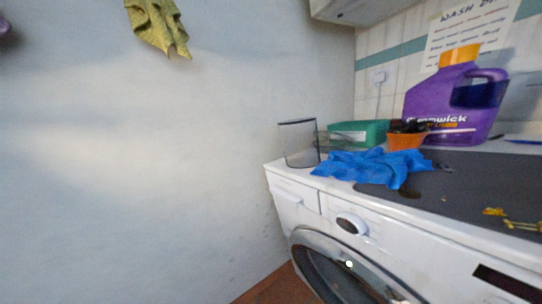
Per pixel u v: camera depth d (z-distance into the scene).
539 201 0.182
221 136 0.450
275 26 0.444
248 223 0.596
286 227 0.591
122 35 0.297
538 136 0.364
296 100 0.555
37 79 0.261
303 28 0.492
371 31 0.567
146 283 0.453
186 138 0.403
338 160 0.405
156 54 0.329
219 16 0.369
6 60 0.242
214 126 0.432
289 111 0.552
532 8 0.340
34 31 0.247
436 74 0.364
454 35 0.432
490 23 0.384
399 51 0.532
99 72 0.295
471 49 0.318
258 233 0.640
